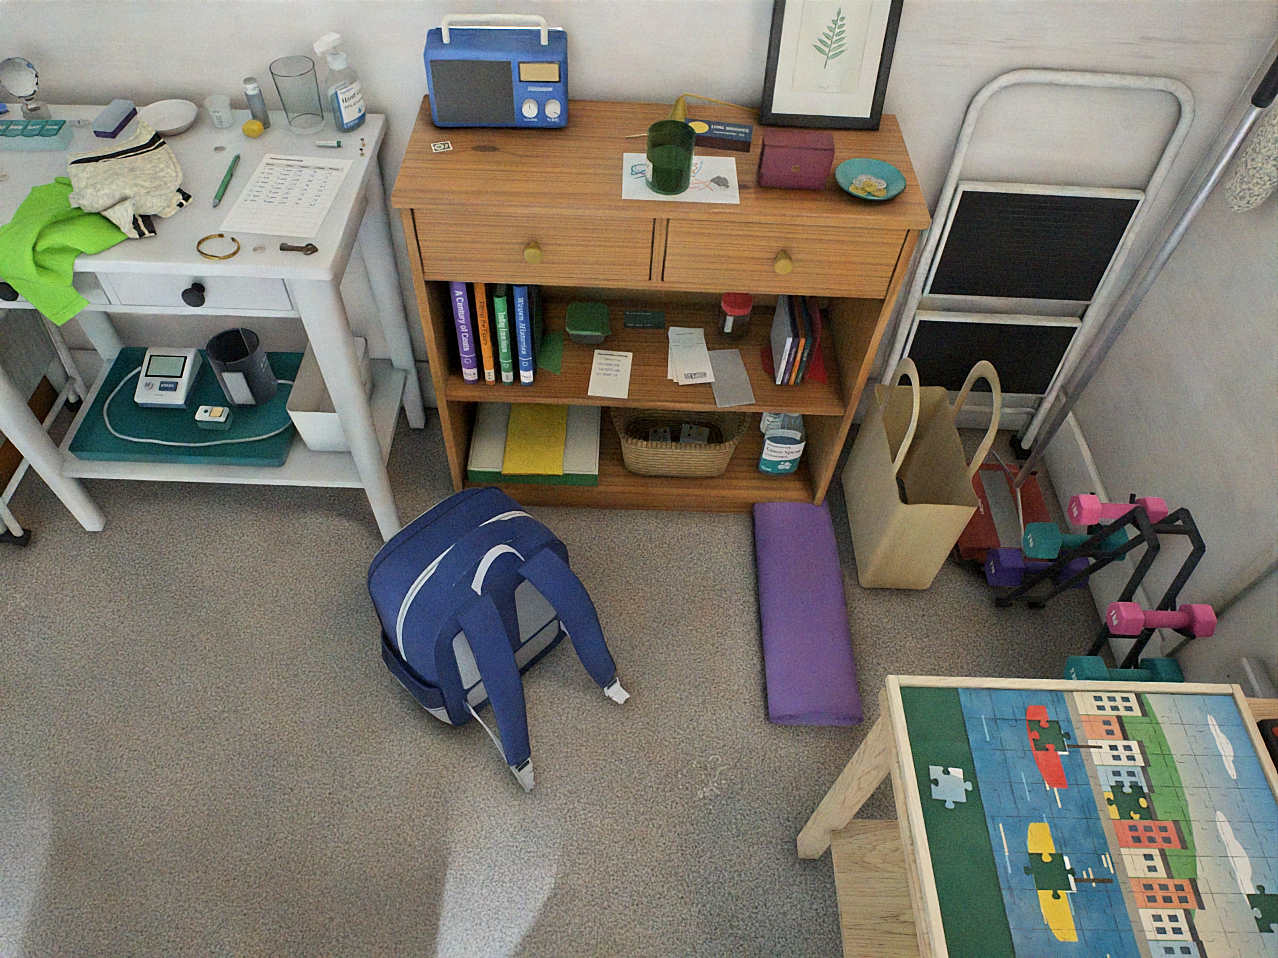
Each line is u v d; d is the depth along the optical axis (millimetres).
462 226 1329
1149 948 863
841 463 2037
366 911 1414
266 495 1925
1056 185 1577
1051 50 1405
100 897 1410
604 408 2017
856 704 1612
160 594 1762
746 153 1385
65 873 1431
